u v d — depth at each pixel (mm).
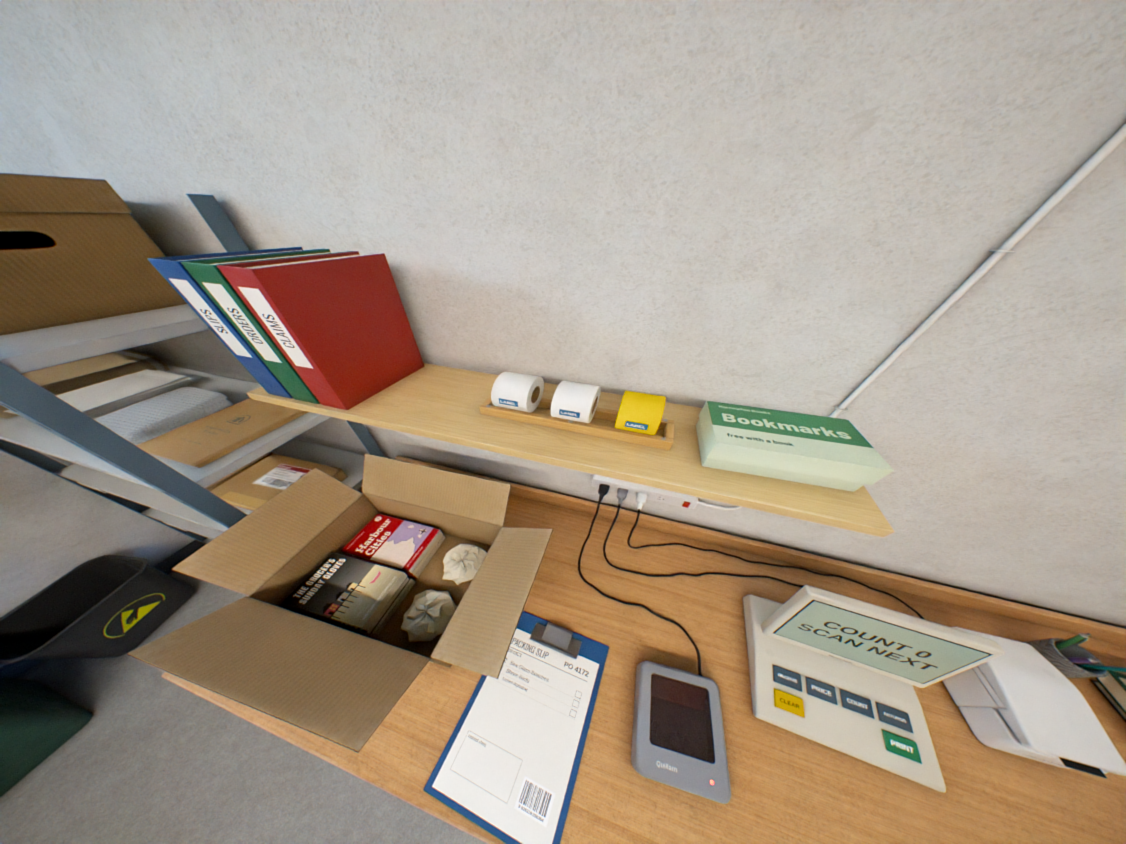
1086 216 309
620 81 331
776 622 631
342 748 544
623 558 862
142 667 1197
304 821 912
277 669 466
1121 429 435
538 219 449
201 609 1373
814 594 566
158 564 1453
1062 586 684
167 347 1043
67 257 509
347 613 648
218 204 559
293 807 932
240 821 908
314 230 565
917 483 595
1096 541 577
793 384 521
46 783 955
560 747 551
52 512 1132
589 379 636
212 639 497
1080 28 244
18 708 948
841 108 304
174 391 854
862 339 444
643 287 476
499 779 518
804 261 398
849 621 566
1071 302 357
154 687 1150
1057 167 293
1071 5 239
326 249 541
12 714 913
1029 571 679
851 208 352
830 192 347
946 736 582
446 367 698
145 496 986
